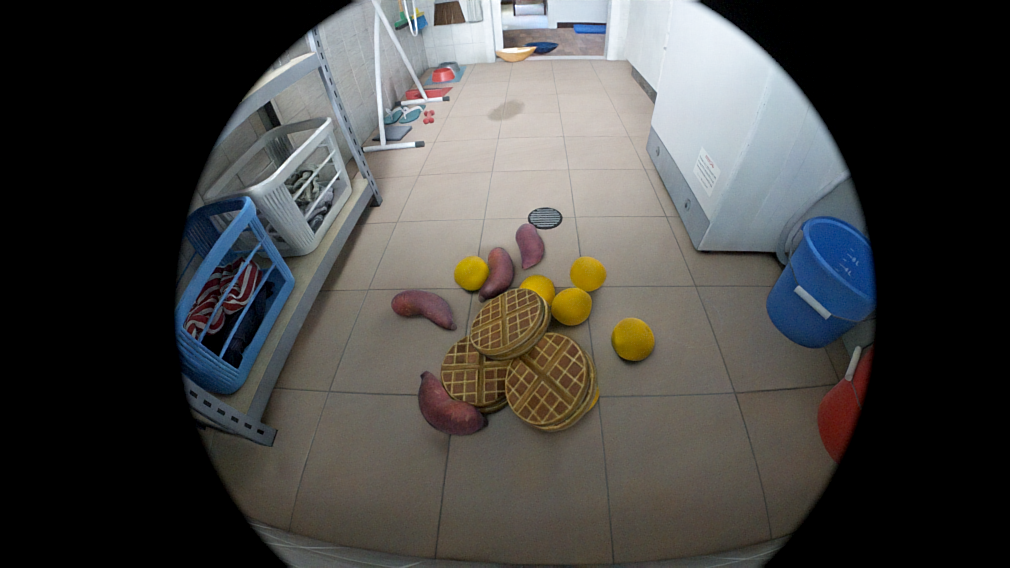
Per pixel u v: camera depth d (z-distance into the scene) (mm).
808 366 643
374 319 779
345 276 879
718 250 826
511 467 560
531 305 630
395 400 646
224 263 685
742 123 578
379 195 1077
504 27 3405
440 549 480
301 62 618
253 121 774
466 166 1223
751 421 582
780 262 844
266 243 614
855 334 634
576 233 946
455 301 803
